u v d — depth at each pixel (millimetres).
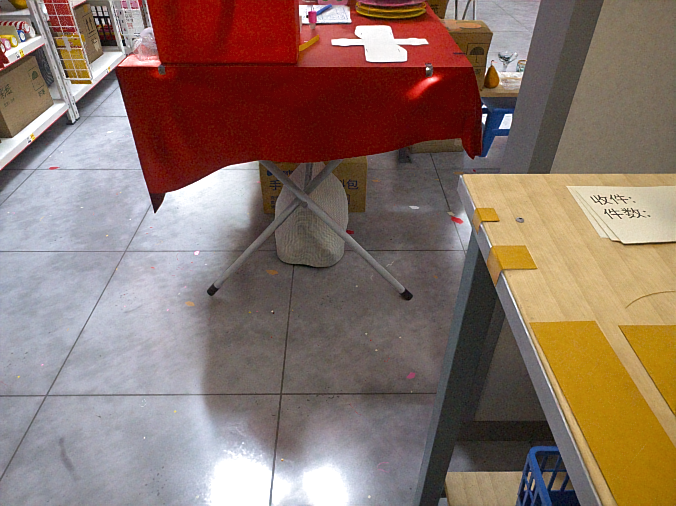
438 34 1192
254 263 1656
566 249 415
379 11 1292
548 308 359
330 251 1542
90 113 2672
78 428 1164
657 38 588
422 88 1001
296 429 1164
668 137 668
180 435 1151
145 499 1034
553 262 401
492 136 2238
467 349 619
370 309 1483
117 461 1100
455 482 862
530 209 464
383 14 1304
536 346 332
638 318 351
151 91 1005
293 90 1008
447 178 2119
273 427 1168
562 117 646
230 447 1127
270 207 1878
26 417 1188
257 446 1129
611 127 658
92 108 2728
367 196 2000
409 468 1089
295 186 1250
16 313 1466
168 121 1038
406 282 1581
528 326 346
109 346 1365
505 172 787
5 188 2040
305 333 1405
